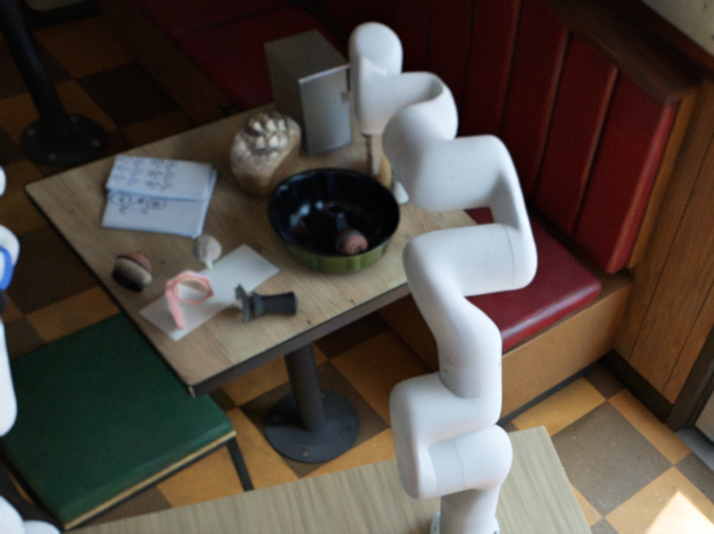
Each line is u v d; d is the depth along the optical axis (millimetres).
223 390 2213
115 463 1552
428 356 2222
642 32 1689
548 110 1884
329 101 1577
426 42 2082
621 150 1779
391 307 2225
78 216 1468
